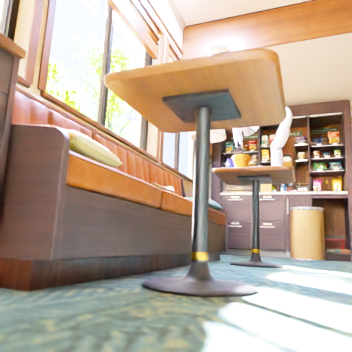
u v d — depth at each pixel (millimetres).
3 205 1073
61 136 1039
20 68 1707
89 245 1177
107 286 1146
